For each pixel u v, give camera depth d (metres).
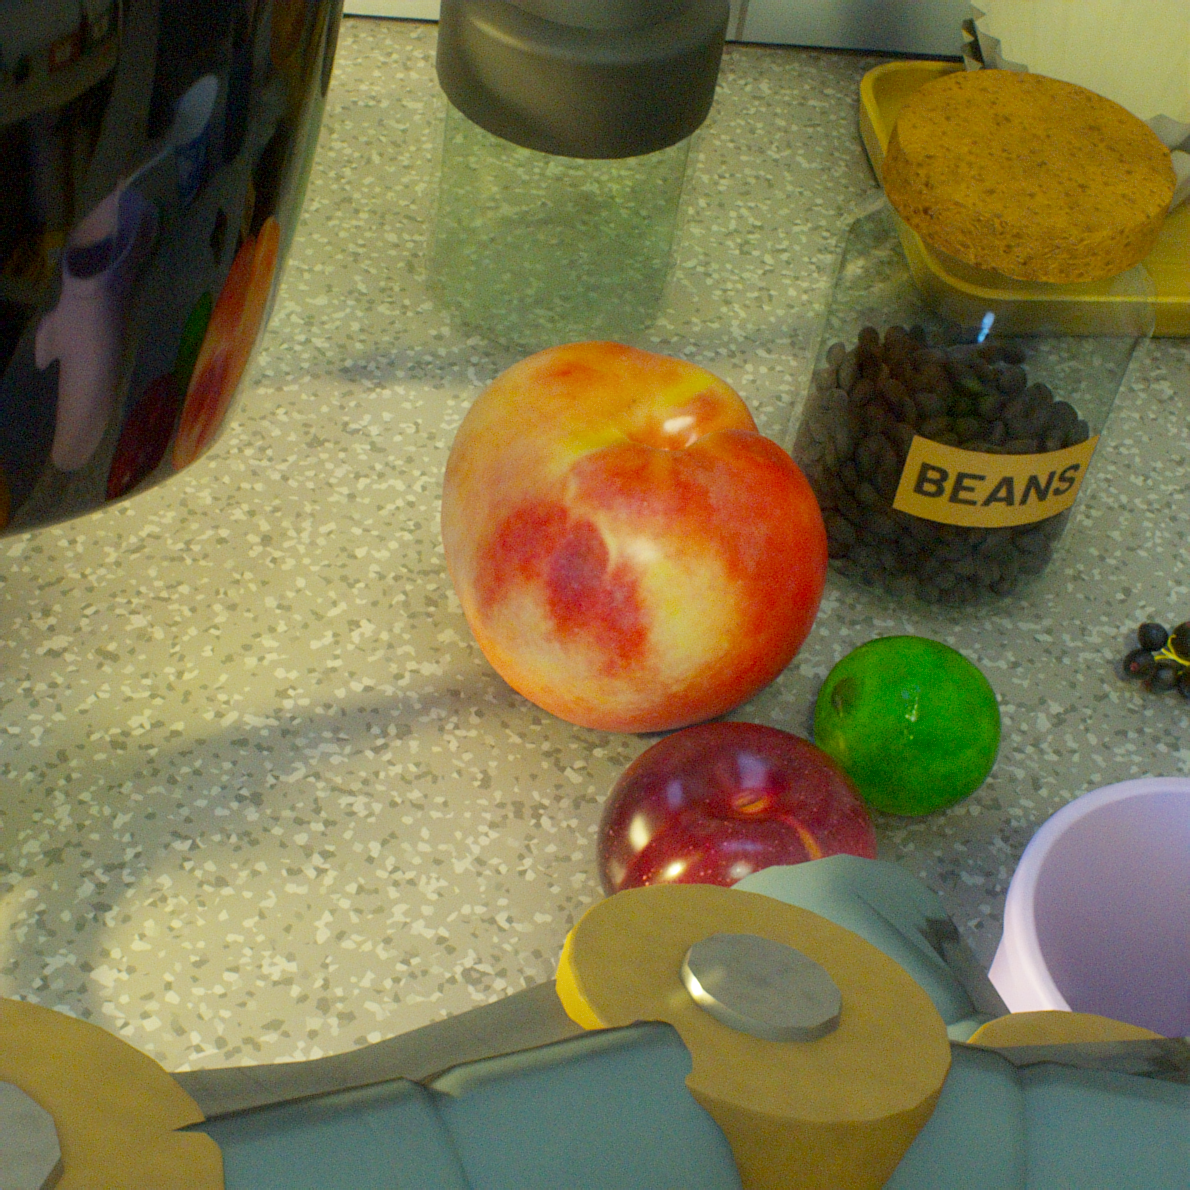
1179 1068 0.078
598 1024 0.070
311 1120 0.061
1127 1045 0.080
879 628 0.565
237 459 0.578
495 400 0.503
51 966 0.463
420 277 0.643
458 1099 0.064
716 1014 0.072
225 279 0.345
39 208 0.305
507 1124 0.064
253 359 0.379
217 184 0.331
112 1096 0.060
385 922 0.481
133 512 0.560
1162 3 0.690
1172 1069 0.078
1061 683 0.559
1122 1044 0.080
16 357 0.316
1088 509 0.608
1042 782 0.534
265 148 0.340
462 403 0.606
